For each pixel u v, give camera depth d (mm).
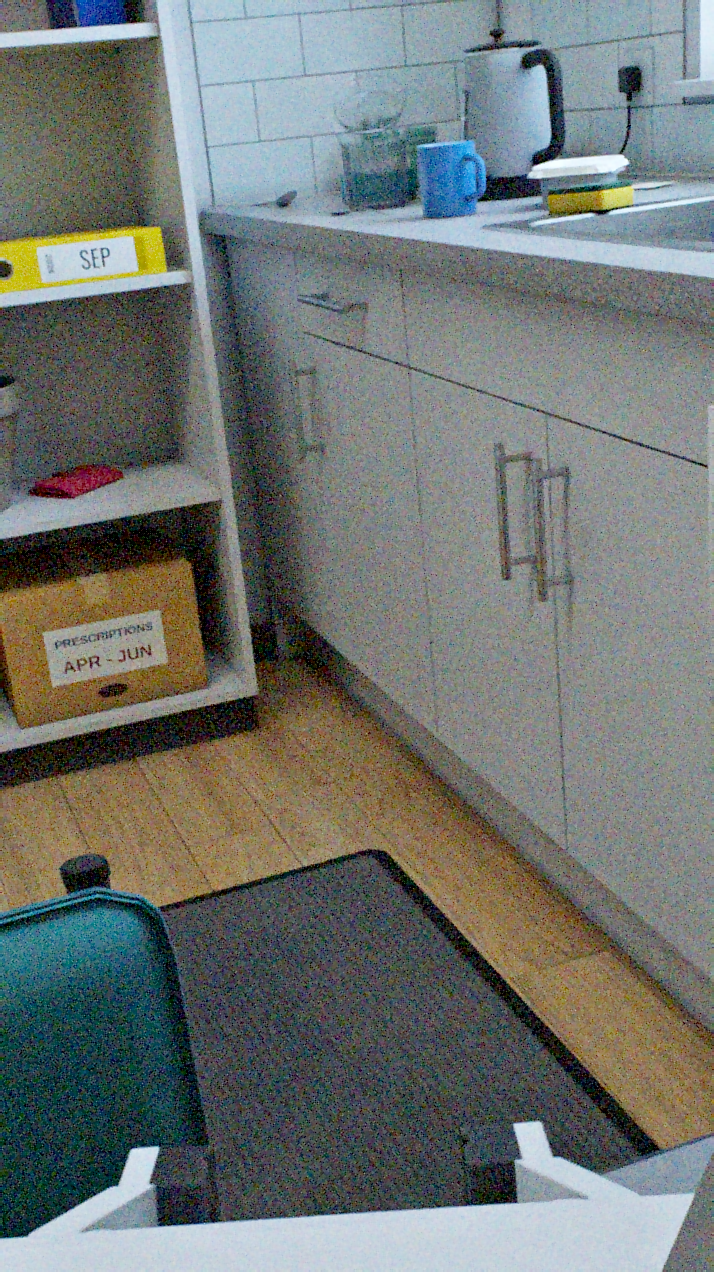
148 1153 256
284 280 2432
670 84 2295
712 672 1265
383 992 1841
